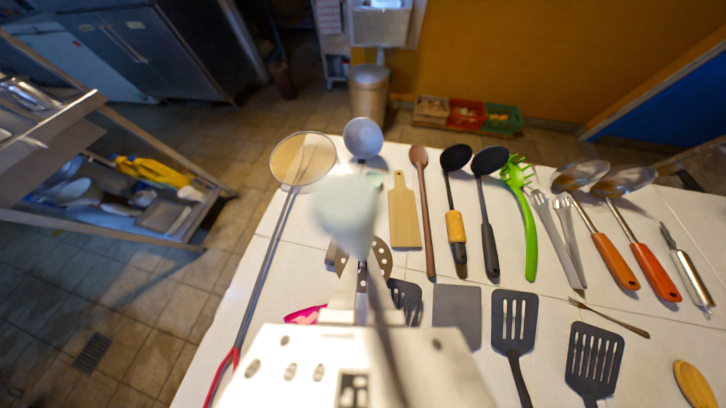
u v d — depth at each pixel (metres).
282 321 0.255
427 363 0.077
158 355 0.864
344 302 0.121
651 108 1.188
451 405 0.063
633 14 0.895
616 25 0.949
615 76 1.160
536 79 1.309
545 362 0.219
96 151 1.713
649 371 0.208
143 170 0.944
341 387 0.068
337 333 0.091
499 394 0.207
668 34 0.920
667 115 1.198
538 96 1.415
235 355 0.227
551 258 0.285
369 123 0.358
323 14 1.323
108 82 1.830
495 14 1.047
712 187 0.586
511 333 0.224
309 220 0.335
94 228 0.628
